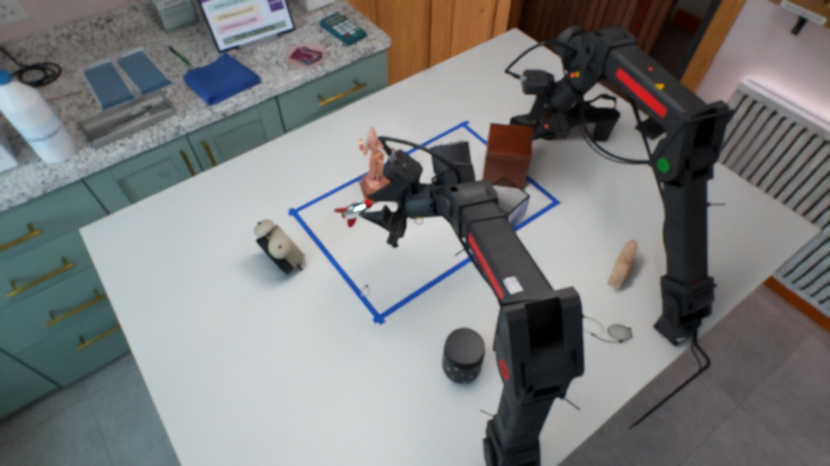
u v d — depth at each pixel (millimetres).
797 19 1569
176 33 1621
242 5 1522
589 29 2765
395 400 932
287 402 931
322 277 1087
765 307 2023
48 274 1402
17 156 1303
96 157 1301
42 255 1396
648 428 1752
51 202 1311
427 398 934
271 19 1571
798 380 1851
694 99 803
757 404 1800
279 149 1314
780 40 1632
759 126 1721
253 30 1559
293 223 1173
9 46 1478
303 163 1285
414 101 1424
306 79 1515
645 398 1812
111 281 1084
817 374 1864
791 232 1152
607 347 992
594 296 1058
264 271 1097
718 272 1091
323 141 1331
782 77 1678
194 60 1539
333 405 927
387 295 1061
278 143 1327
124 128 1328
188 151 1453
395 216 844
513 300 547
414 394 939
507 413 672
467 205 698
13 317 1474
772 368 1877
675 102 799
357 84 1634
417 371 964
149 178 1445
